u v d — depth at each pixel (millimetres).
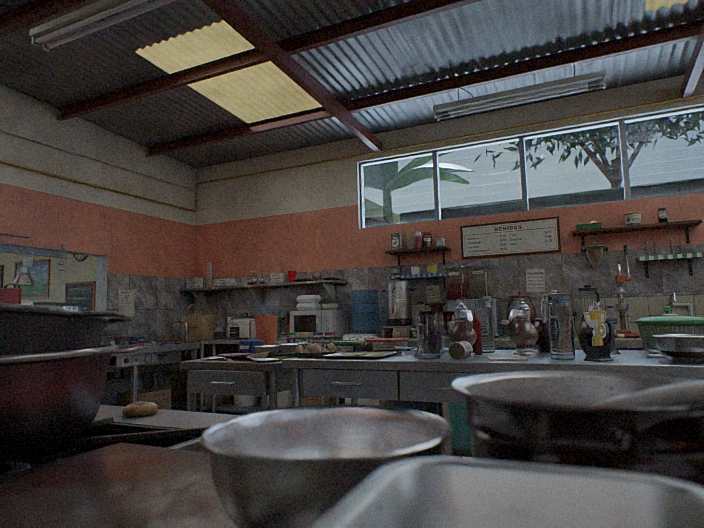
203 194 5996
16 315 824
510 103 3802
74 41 3513
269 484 349
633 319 3948
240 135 4852
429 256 4726
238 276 5667
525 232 4351
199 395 5076
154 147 5395
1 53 3654
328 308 4818
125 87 4126
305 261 5305
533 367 1921
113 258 4934
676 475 342
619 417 345
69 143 4590
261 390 2438
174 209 5718
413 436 495
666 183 5504
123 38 3498
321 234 5250
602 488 274
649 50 3639
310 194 5351
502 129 4503
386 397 2168
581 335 2115
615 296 4031
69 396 888
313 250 5275
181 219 5807
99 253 4796
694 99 3915
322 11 3195
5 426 787
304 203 5373
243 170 5767
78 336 940
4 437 788
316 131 5049
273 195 5556
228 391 2522
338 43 3535
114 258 4945
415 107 4533
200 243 5950
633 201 4034
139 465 670
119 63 3786
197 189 6044
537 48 3627
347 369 2274
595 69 3909
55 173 4448
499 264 4443
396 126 4940
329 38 3367
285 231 5447
